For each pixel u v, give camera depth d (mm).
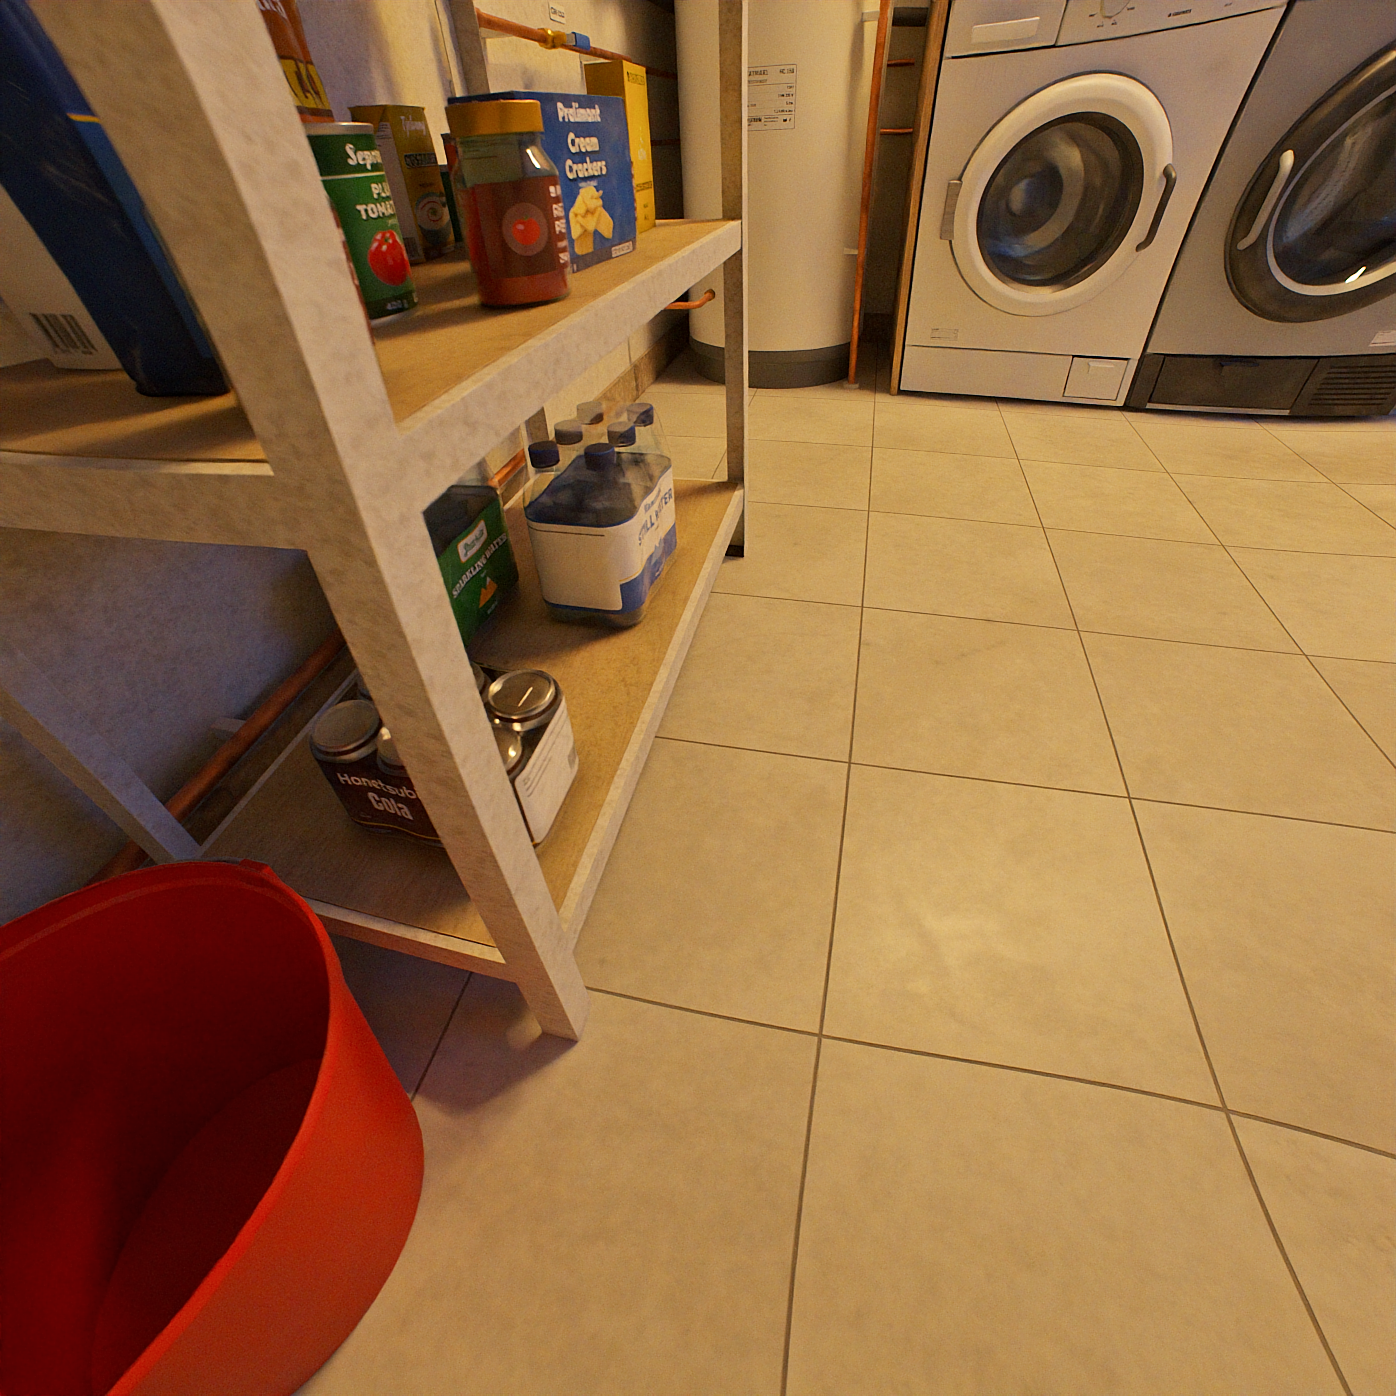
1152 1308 421
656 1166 495
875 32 1407
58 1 159
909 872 688
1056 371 1662
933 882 677
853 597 1067
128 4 155
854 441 1555
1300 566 1091
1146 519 1235
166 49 158
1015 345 1646
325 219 203
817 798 769
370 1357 420
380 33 773
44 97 253
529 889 434
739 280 910
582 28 1258
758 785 788
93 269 289
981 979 595
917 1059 546
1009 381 1708
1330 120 1249
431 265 656
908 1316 421
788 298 1700
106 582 551
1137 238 1408
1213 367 1565
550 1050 567
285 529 259
